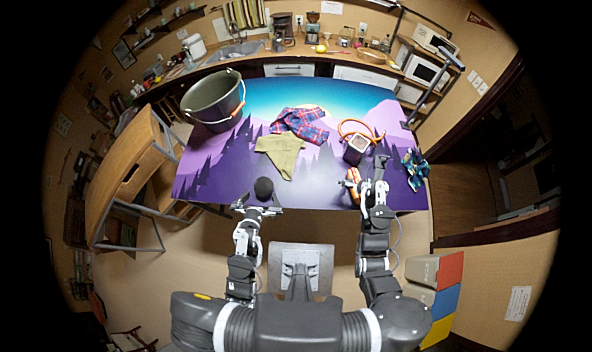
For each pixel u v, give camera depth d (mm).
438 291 691
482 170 1571
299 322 141
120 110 1222
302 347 101
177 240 1282
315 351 99
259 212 472
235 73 571
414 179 646
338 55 870
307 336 110
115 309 757
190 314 125
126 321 744
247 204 618
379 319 147
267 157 681
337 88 837
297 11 753
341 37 899
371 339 118
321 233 1334
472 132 1758
